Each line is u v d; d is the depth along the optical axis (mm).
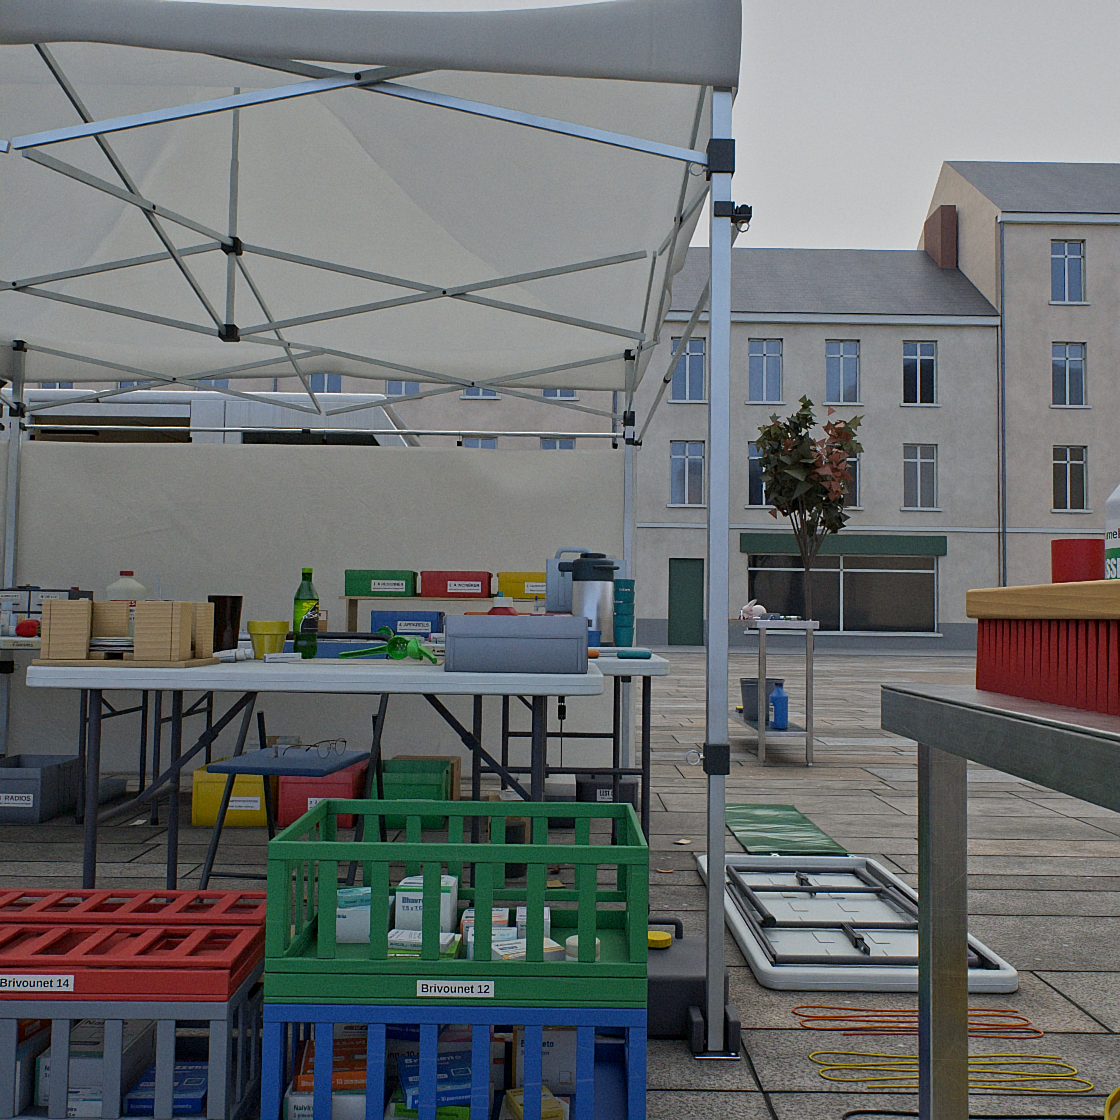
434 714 5137
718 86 2219
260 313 4744
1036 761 707
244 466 5204
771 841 4095
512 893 2065
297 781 4301
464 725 5132
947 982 992
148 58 2418
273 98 2221
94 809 2261
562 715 3286
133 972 1678
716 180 2209
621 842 2073
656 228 3543
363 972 1676
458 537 5184
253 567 5180
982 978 2484
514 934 1882
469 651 2251
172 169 4186
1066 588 788
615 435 5209
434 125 3232
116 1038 1674
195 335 4897
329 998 1674
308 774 2807
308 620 2694
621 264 3817
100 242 4499
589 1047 1673
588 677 2233
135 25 2172
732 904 3062
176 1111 1813
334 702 5149
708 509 2191
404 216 4324
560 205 3315
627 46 2191
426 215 4359
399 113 3309
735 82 2207
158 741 4311
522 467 5195
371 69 2225
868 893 3321
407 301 3695
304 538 5188
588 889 1686
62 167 2427
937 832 1000
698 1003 2188
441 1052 1916
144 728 4949
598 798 4747
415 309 4714
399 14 2204
